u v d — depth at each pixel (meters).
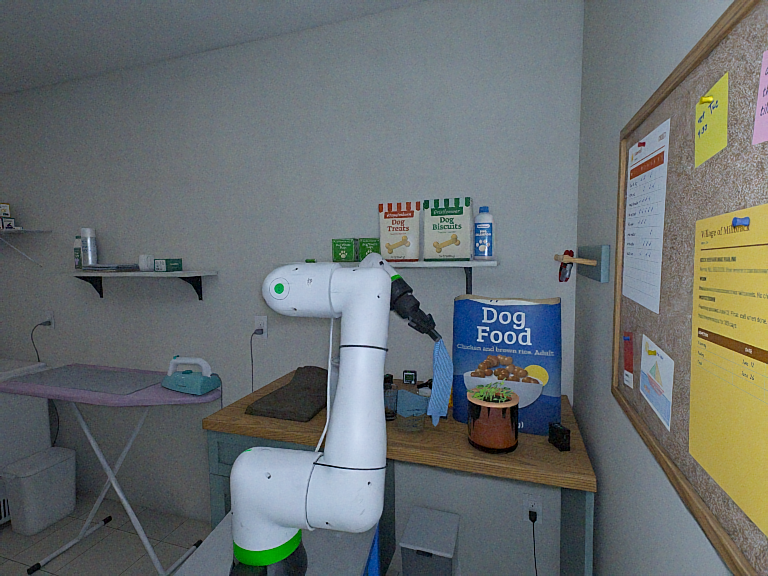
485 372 1.241
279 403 1.422
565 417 1.323
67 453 2.271
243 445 1.345
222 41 1.848
